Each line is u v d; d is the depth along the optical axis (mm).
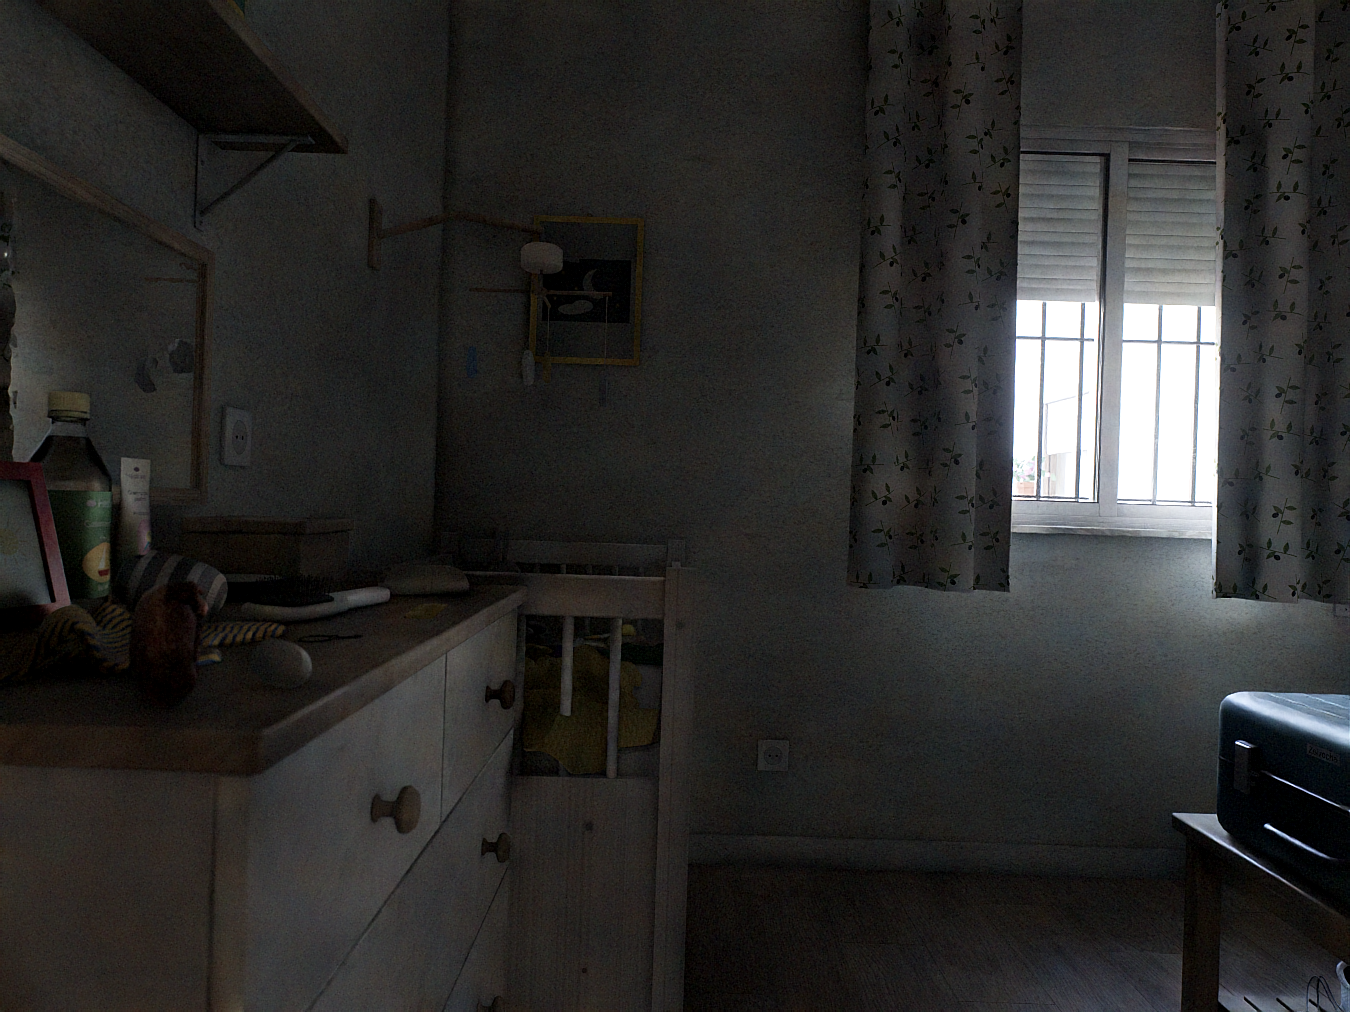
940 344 2493
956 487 2453
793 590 2687
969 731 2686
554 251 2040
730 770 2687
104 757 488
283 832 547
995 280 2581
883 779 2686
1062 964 2143
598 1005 1431
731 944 2187
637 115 2691
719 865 2669
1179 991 2037
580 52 2692
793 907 2402
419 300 2469
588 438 2690
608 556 2628
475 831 1117
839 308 2689
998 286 2576
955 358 2458
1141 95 2687
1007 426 2525
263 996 527
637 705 1696
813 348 2688
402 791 713
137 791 500
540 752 1453
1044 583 2686
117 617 709
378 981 745
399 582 1186
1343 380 2485
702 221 2690
